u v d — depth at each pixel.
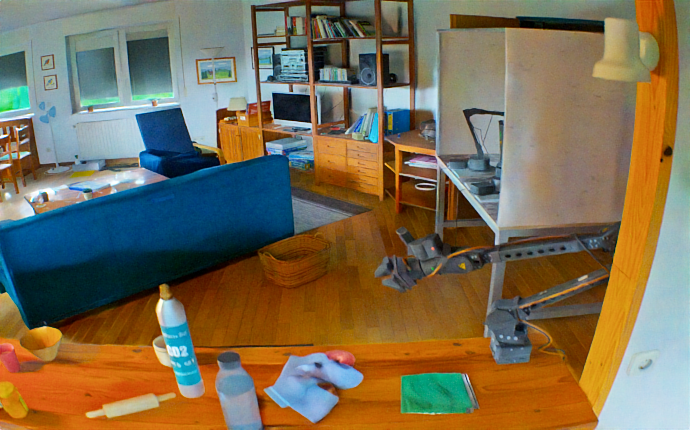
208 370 1.389
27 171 6.879
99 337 2.902
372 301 3.296
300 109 5.733
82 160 7.107
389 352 1.459
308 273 3.513
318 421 1.183
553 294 1.252
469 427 1.134
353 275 3.657
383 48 5.285
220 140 6.749
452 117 3.752
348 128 5.816
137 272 3.163
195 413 1.208
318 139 5.499
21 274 2.607
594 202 2.406
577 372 2.447
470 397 1.238
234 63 6.790
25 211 5.262
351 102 5.829
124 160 7.293
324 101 6.099
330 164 5.503
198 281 3.621
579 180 2.361
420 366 1.387
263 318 3.129
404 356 1.437
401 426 1.155
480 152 3.308
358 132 5.277
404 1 4.668
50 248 2.712
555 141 2.276
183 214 3.305
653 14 0.813
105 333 2.947
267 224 3.832
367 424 1.168
